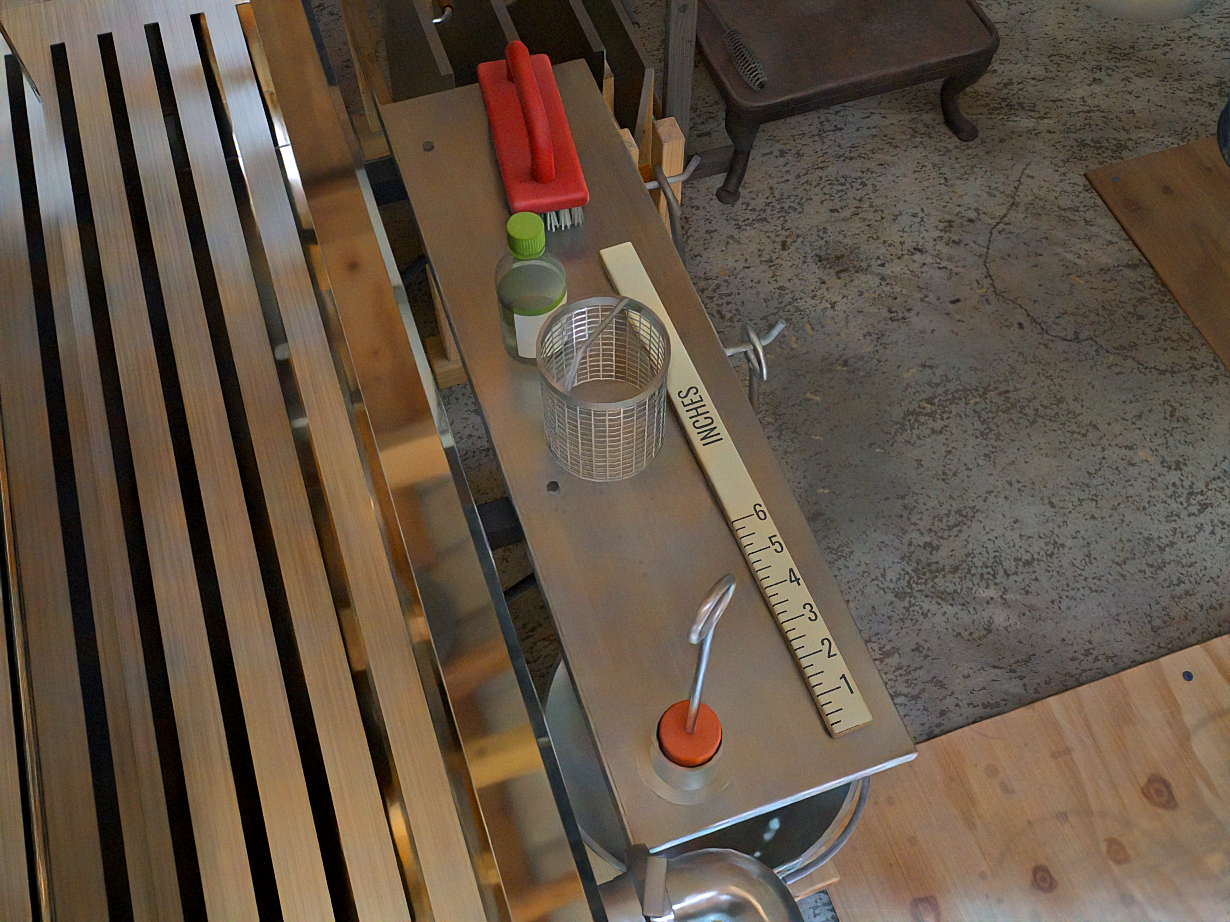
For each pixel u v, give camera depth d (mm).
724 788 702
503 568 1423
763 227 1695
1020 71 1859
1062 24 1914
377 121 1717
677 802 696
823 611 759
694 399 827
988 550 1437
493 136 917
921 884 1231
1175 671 1350
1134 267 1660
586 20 1193
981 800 1275
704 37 1632
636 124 1346
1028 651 1371
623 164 955
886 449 1509
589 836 847
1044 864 1242
